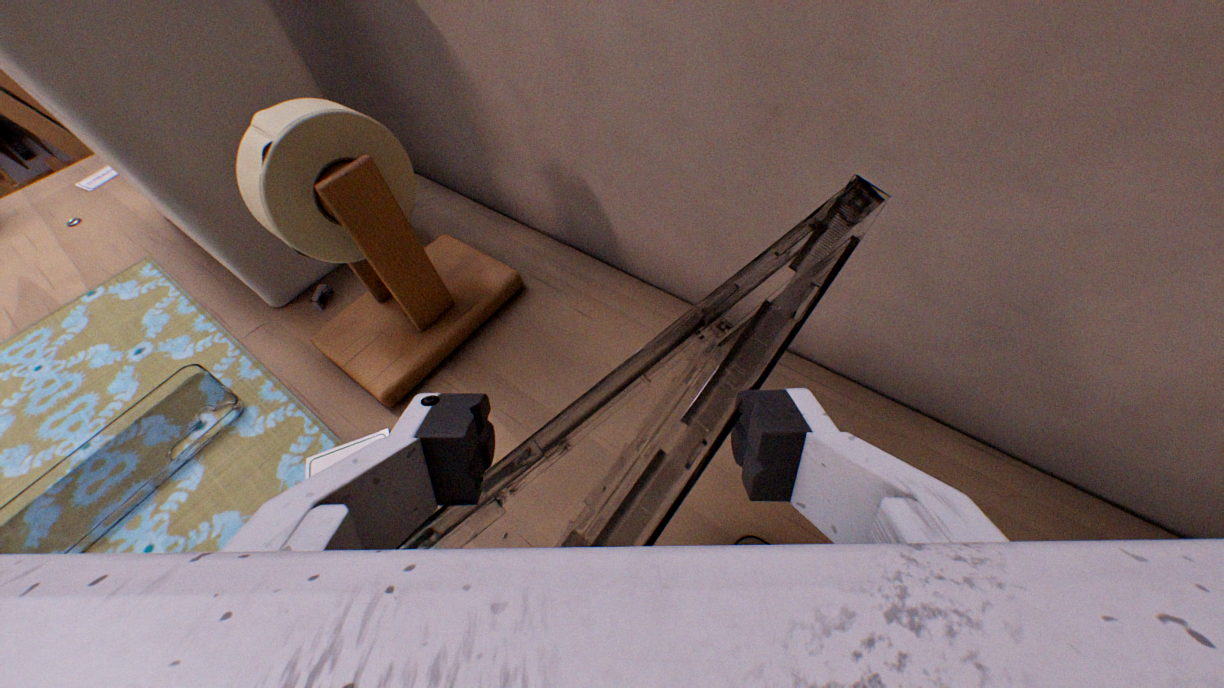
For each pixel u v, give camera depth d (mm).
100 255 486
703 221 307
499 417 331
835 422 306
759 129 237
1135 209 169
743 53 215
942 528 62
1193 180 155
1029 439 270
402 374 334
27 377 392
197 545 294
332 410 347
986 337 241
